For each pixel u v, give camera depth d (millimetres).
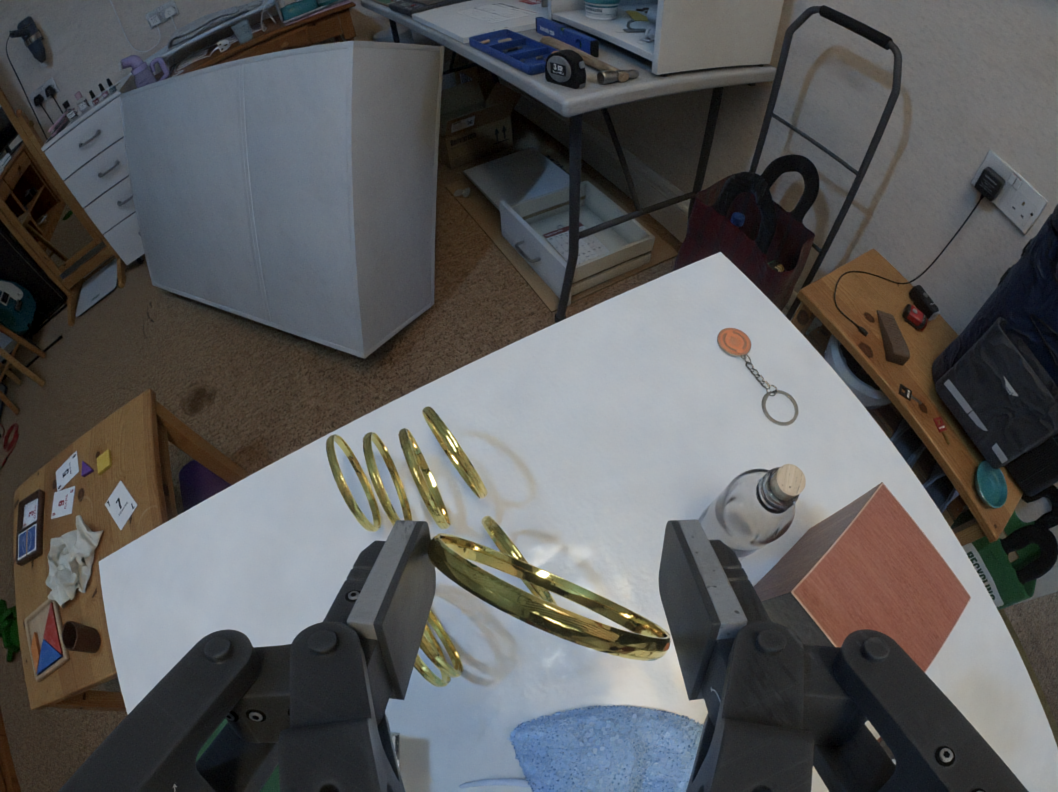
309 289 1117
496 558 138
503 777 216
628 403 327
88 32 958
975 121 488
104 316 1595
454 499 300
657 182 1480
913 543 181
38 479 706
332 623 72
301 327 1210
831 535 203
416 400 337
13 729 716
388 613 78
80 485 696
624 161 1098
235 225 1090
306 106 816
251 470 1194
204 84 852
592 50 776
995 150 482
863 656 57
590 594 137
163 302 1578
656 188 1489
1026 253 416
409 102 942
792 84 822
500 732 230
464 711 237
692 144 1244
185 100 898
